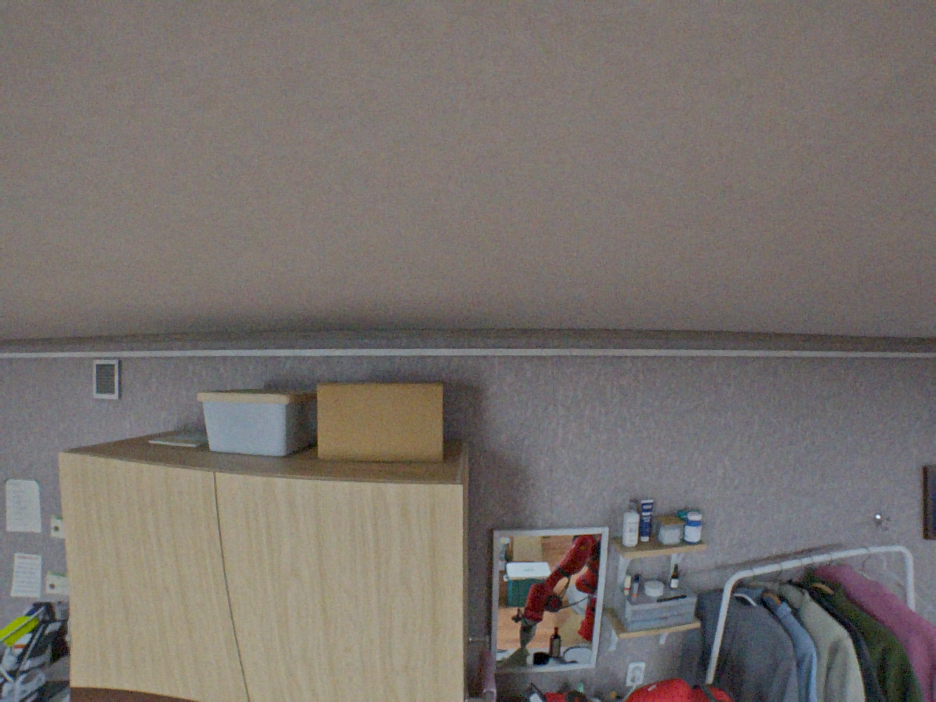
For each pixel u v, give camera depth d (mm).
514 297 855
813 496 1451
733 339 1467
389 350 1497
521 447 1489
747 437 1468
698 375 1479
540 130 246
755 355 1463
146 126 201
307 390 1380
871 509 1439
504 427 1492
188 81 171
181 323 1200
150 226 369
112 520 924
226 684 905
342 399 1120
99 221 333
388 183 325
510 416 1493
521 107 221
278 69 176
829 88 163
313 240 466
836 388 1460
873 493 1441
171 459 999
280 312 1036
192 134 221
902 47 141
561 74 188
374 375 1508
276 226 412
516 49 171
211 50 152
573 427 1486
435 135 254
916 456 1439
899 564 1428
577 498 1480
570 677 1459
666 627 1273
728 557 1456
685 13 134
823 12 127
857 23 131
